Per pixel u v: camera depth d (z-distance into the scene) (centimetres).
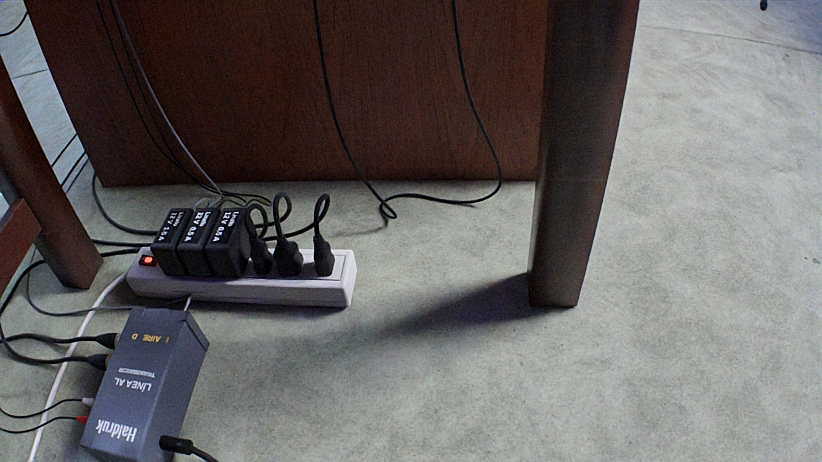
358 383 51.2
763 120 80.7
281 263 55.5
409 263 62.0
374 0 54.4
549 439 45.8
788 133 77.9
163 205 72.4
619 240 62.6
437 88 62.0
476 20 55.4
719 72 92.8
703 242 61.5
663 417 46.0
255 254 54.9
